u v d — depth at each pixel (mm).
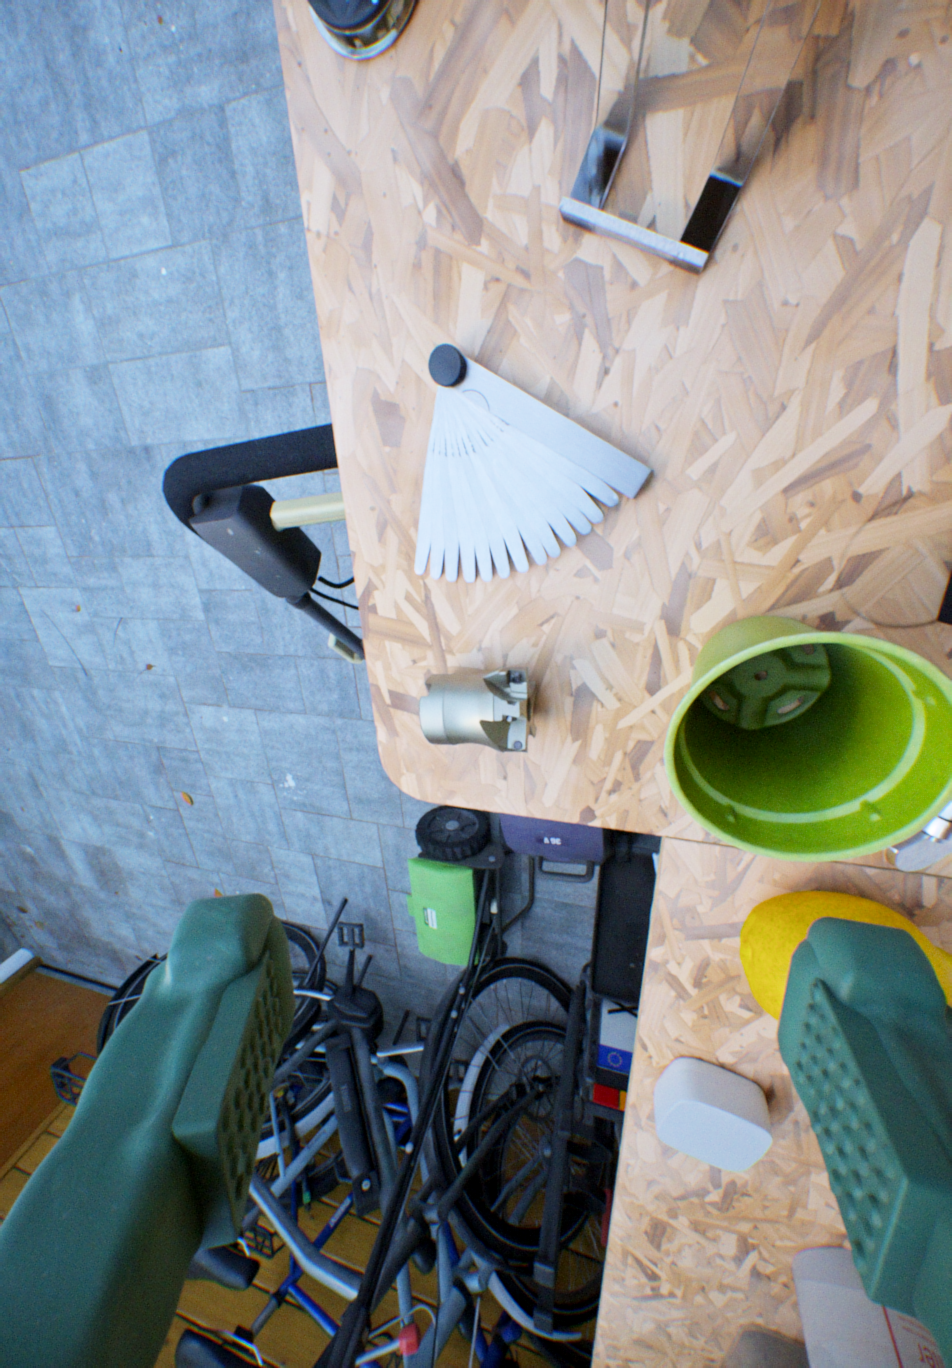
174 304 1216
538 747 310
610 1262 542
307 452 374
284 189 1053
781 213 187
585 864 1389
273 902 2090
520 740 266
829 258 188
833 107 173
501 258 217
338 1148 2076
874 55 166
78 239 1221
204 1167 63
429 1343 1165
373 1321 1644
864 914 253
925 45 162
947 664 229
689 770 213
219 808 1945
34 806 2337
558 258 211
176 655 1684
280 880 2016
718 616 249
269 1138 1587
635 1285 547
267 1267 1770
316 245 235
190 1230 63
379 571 293
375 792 1671
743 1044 359
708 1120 356
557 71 189
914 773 184
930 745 178
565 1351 1372
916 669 161
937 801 173
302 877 1967
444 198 214
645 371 218
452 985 1517
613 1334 611
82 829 2296
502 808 337
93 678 1853
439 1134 1276
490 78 195
